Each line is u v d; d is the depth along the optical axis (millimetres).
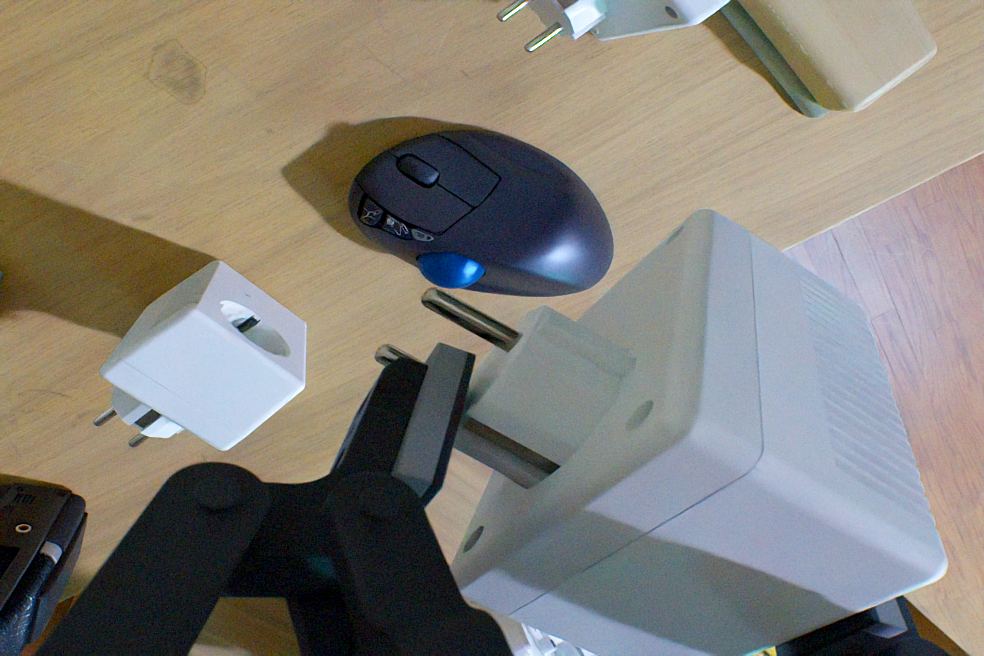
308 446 431
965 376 1559
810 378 124
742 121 386
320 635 95
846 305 169
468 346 418
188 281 358
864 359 149
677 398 100
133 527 78
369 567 85
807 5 323
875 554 101
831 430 114
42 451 404
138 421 315
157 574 75
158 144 344
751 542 105
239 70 336
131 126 338
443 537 597
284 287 385
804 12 324
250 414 309
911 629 117
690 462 98
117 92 331
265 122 348
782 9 324
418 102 355
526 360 119
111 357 297
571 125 372
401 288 396
